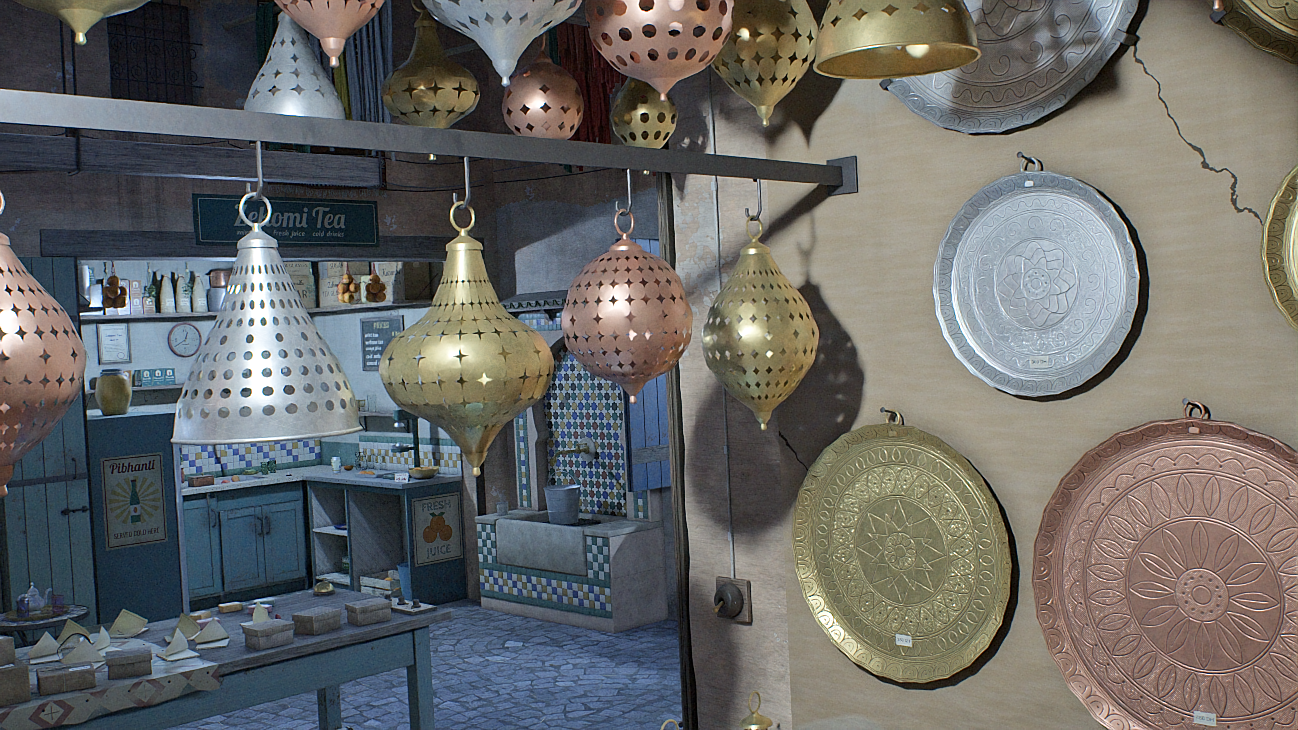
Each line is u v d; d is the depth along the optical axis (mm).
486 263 8915
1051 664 1921
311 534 9474
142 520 7285
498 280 8984
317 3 1383
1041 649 1932
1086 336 1846
